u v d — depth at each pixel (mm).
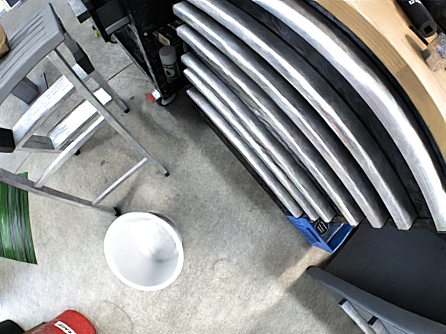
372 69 153
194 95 698
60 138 694
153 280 630
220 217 917
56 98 461
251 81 379
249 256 879
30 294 682
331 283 627
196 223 904
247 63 308
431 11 135
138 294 793
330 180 342
